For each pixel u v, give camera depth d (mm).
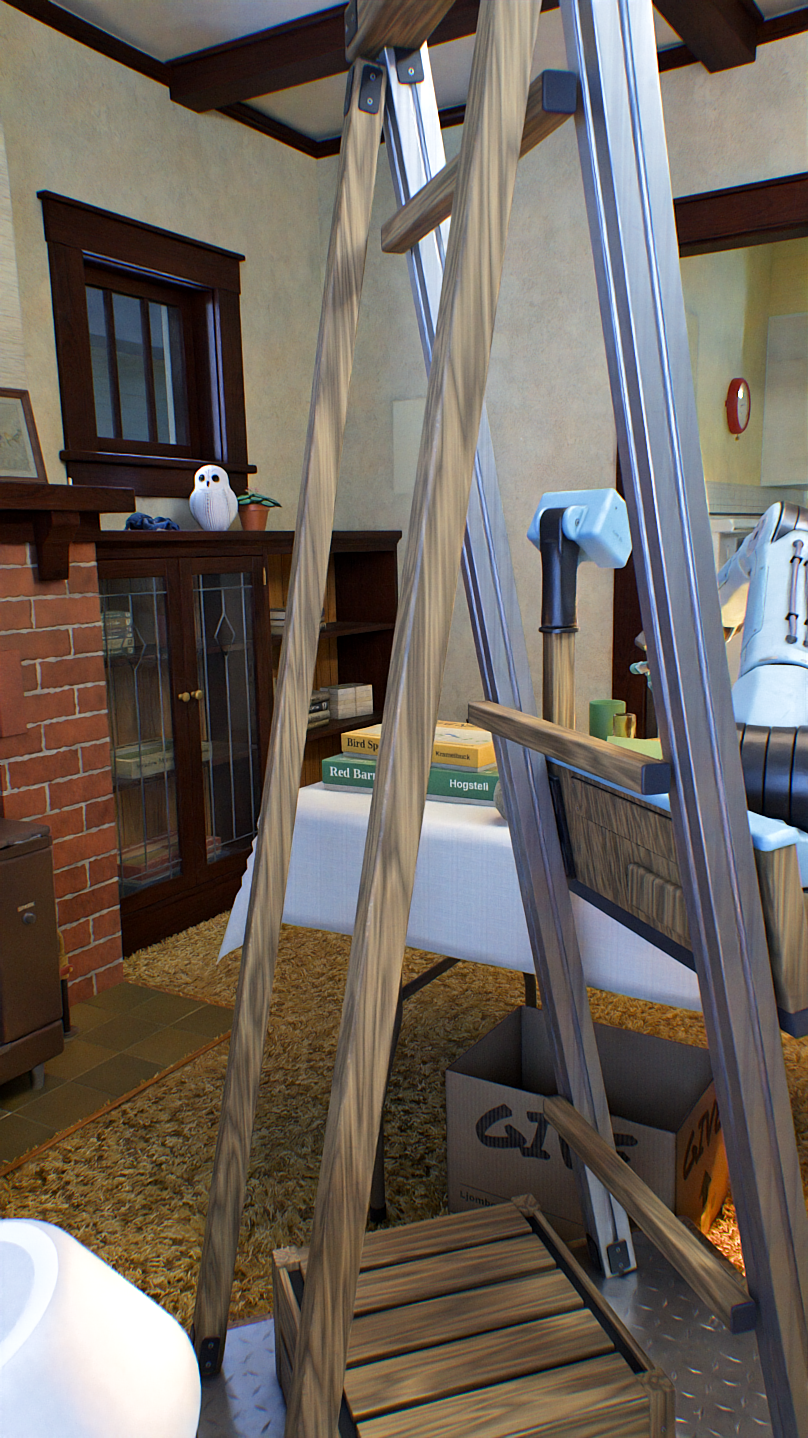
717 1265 1136
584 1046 1449
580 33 839
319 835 1753
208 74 3351
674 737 962
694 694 929
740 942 989
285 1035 2621
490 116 806
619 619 3718
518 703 1348
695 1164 1780
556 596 1347
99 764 2815
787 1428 1107
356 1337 1194
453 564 851
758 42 3255
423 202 1090
